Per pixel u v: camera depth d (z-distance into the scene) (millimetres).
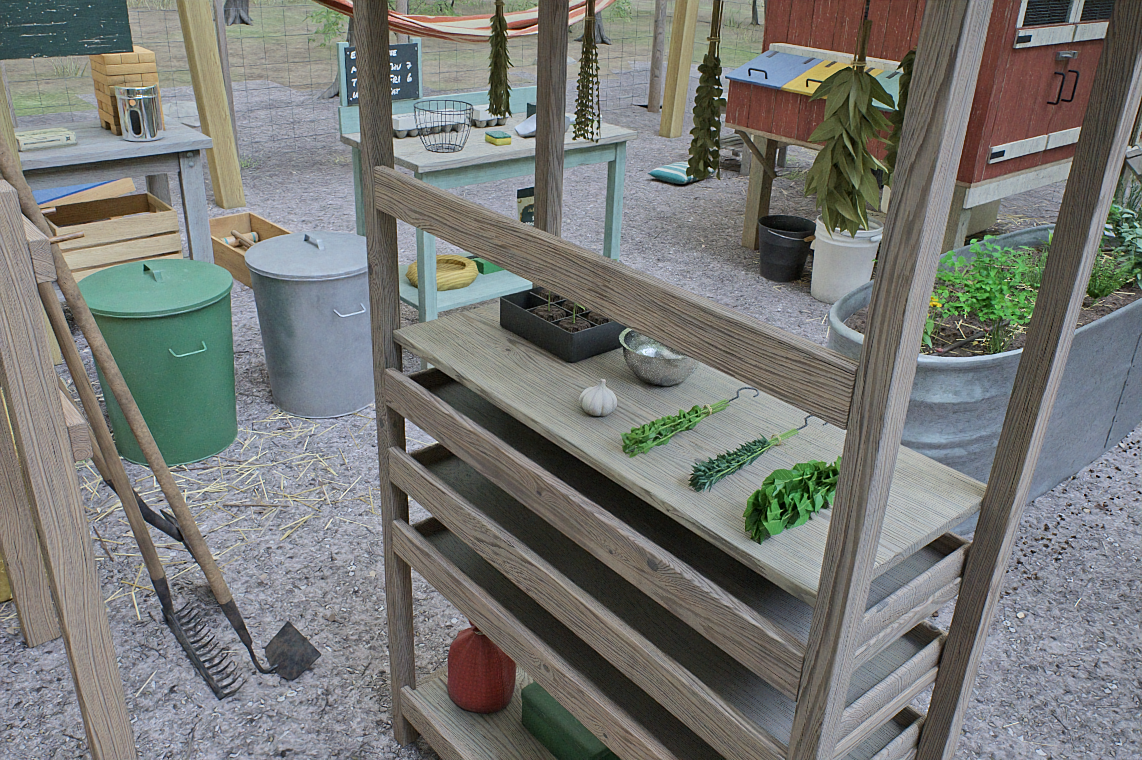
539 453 1586
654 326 1152
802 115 4396
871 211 5553
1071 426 3094
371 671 2328
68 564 1709
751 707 1320
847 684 1109
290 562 2692
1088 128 1068
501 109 1488
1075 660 2457
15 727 2134
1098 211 1089
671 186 6415
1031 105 4344
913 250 865
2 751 2074
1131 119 1057
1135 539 2950
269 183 6110
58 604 1745
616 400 1447
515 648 1616
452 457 1875
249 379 3678
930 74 811
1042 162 4617
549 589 1486
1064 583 2741
